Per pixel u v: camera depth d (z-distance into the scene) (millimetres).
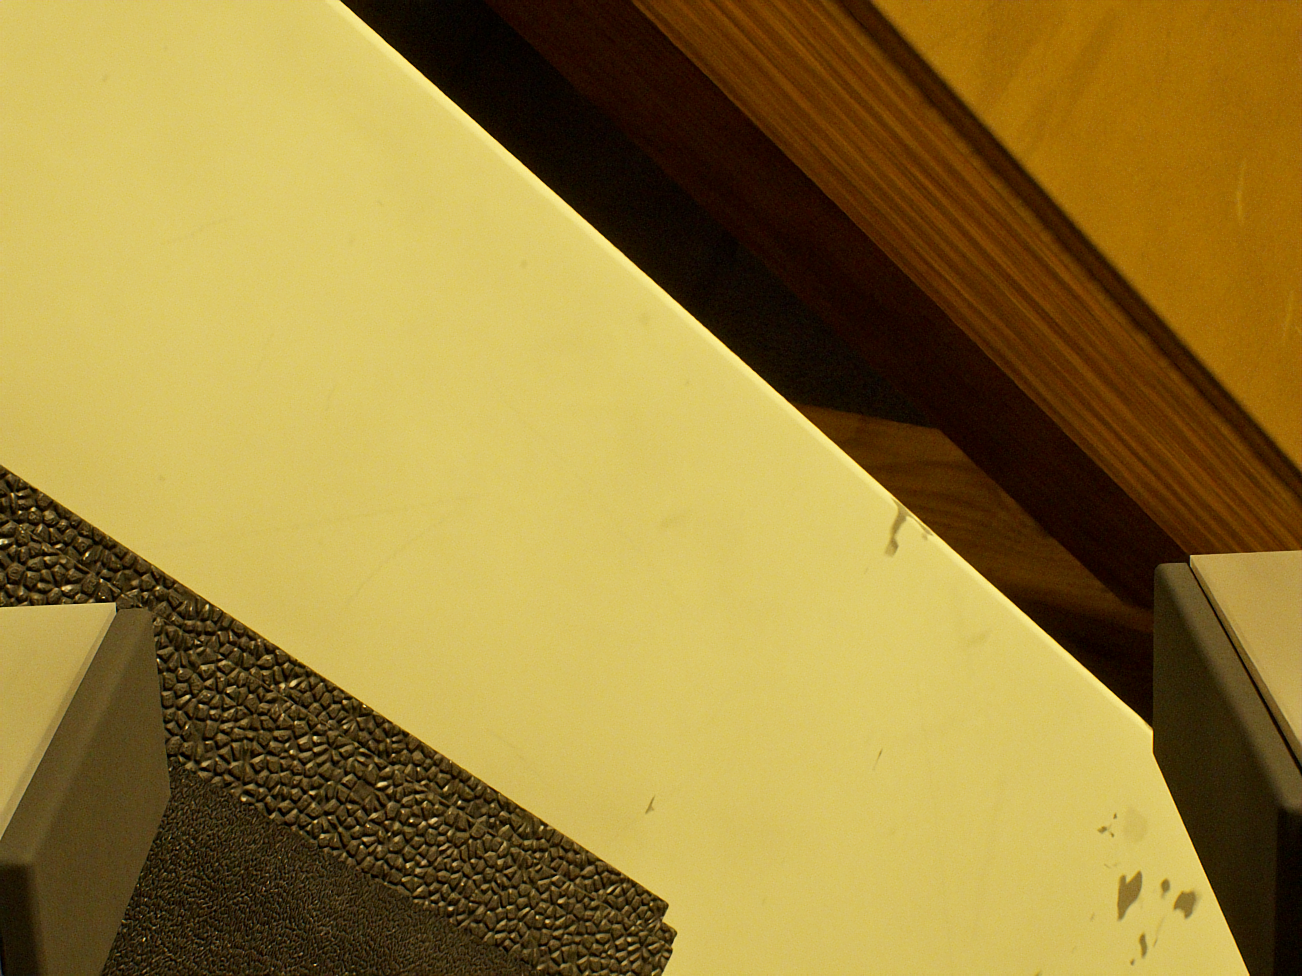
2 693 141
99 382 265
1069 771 371
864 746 344
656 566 316
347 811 273
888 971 353
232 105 270
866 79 340
